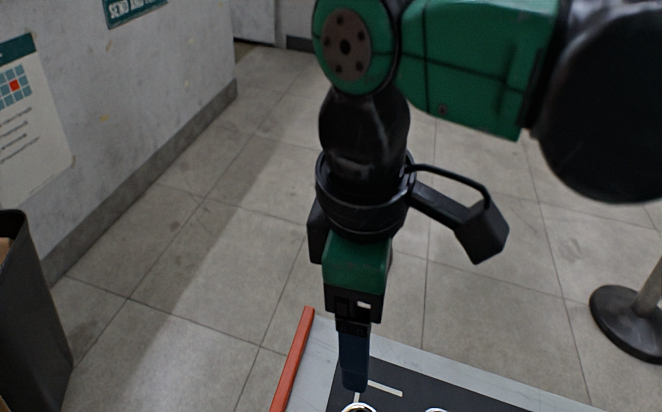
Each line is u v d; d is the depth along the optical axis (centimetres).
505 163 234.6
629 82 10.8
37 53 131.8
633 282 169.3
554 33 12.2
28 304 102.3
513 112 13.3
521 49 12.4
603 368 138.6
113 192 176.6
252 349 137.3
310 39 348.3
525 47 12.3
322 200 19.8
